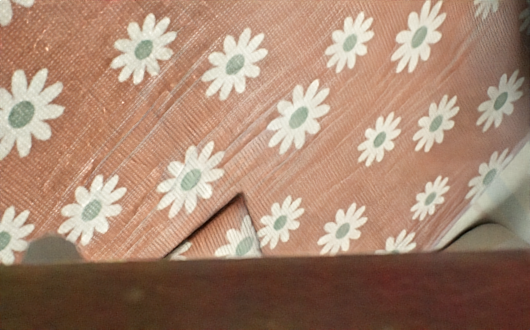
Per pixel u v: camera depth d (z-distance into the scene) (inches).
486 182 16.09
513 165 16.46
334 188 13.71
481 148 15.49
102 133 10.70
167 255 12.31
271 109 12.14
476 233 16.45
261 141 12.32
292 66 11.99
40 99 10.00
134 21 10.22
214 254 12.73
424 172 14.86
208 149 11.82
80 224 11.18
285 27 11.59
